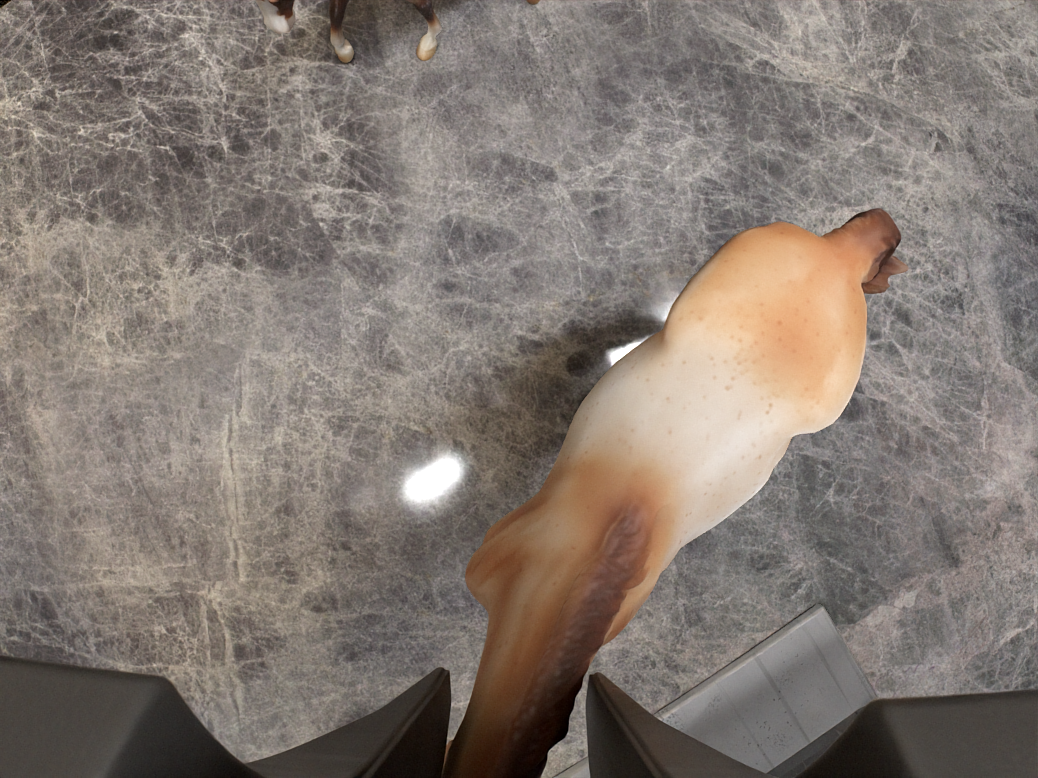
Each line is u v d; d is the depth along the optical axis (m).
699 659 0.378
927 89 0.387
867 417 0.383
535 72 0.378
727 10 0.382
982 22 0.389
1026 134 0.389
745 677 0.370
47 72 0.368
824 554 0.382
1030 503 0.387
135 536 0.368
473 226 0.376
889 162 0.385
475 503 0.375
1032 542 0.387
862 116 0.385
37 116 0.367
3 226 0.366
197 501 0.369
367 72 0.375
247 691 0.369
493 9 0.377
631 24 0.380
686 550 0.379
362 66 0.375
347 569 0.372
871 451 0.383
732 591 0.379
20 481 0.365
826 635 0.372
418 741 0.100
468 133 0.376
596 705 0.120
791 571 0.381
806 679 0.372
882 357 0.384
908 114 0.386
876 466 0.383
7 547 0.365
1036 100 0.389
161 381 0.369
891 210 0.385
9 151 0.367
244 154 0.372
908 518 0.384
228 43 0.372
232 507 0.370
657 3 0.381
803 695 0.372
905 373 0.384
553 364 0.377
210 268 0.371
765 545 0.380
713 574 0.379
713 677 0.375
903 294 0.385
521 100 0.378
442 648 0.373
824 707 0.372
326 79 0.374
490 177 0.377
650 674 0.377
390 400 0.374
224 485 0.370
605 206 0.379
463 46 0.377
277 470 0.371
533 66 0.378
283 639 0.370
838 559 0.382
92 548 0.367
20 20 0.367
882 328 0.384
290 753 0.076
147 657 0.367
